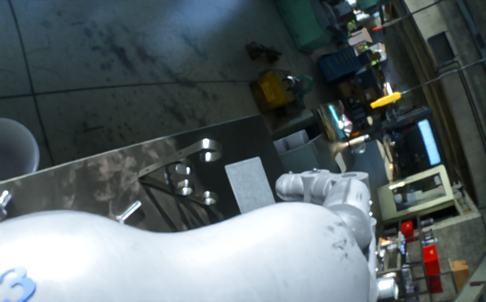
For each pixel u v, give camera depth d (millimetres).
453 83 6396
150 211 562
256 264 53
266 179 975
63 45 1404
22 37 1198
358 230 71
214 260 52
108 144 1497
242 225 62
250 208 843
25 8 1247
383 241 4982
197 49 2551
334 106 2602
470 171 6631
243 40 3467
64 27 1434
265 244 57
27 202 364
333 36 5332
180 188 603
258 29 4061
